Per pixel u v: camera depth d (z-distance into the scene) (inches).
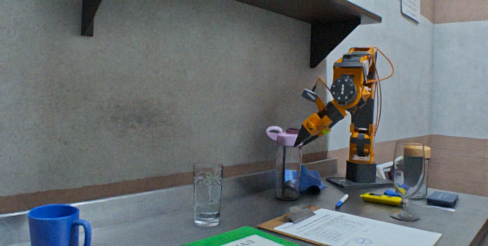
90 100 28.75
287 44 46.66
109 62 29.71
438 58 91.74
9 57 24.09
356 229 30.44
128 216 30.95
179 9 34.39
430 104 92.18
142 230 29.18
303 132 37.42
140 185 32.56
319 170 52.58
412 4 78.06
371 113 46.44
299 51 48.62
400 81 75.52
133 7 30.91
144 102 32.37
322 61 52.84
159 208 33.24
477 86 85.22
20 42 24.55
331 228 30.66
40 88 25.84
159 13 32.84
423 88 87.17
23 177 25.27
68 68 27.27
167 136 34.38
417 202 39.63
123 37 30.46
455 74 88.87
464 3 86.47
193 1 35.51
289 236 28.92
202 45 36.72
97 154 29.45
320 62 49.18
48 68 26.16
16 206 24.96
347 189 45.60
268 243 26.52
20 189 25.14
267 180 44.20
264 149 44.64
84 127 28.52
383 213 35.55
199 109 36.98
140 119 32.19
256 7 42.07
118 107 30.58
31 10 24.90
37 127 25.85
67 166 27.67
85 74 28.30
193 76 36.16
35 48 25.36
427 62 88.63
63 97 27.14
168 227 30.21
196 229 30.05
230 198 39.83
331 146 56.12
